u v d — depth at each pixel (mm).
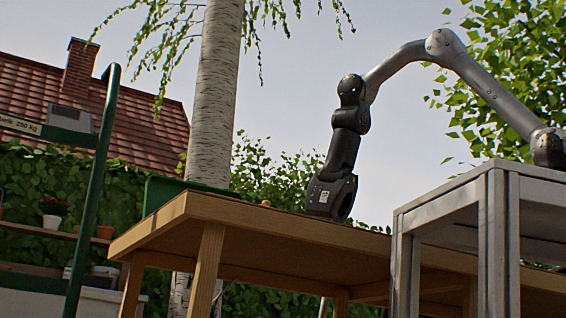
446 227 1203
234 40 3957
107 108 1370
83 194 4018
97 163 1331
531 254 1238
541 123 1188
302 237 1181
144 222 1337
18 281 1239
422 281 1581
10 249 3757
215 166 3721
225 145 3789
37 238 3844
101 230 3762
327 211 1365
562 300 1749
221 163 3744
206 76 3862
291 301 4475
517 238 897
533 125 1187
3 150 3832
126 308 1558
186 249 1594
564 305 1821
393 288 1164
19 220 3824
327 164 1430
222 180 3735
